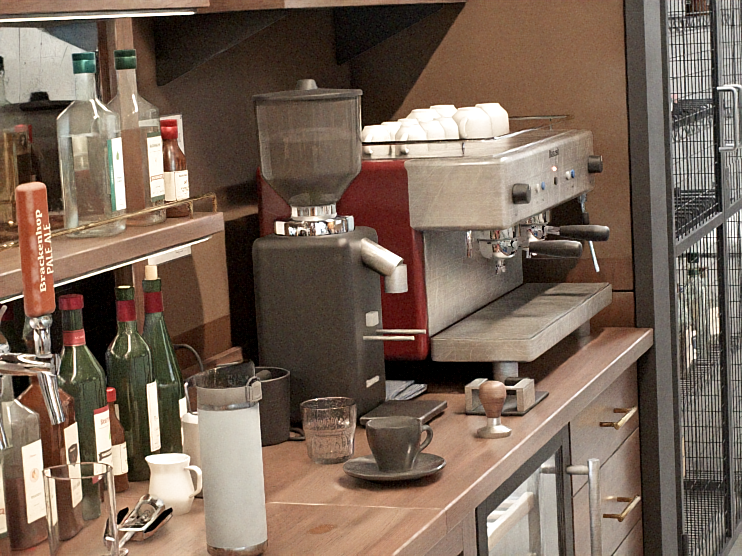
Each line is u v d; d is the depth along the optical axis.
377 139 3.516
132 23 3.210
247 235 3.665
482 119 3.788
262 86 3.738
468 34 4.099
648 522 4.112
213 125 3.519
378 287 3.297
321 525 2.608
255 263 3.217
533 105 4.074
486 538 2.975
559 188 3.715
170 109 3.347
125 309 2.906
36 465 2.580
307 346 3.204
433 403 3.282
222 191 3.556
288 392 3.140
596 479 3.444
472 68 4.107
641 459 4.097
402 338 3.197
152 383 2.921
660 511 4.099
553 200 3.669
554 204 3.679
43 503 2.597
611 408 3.823
